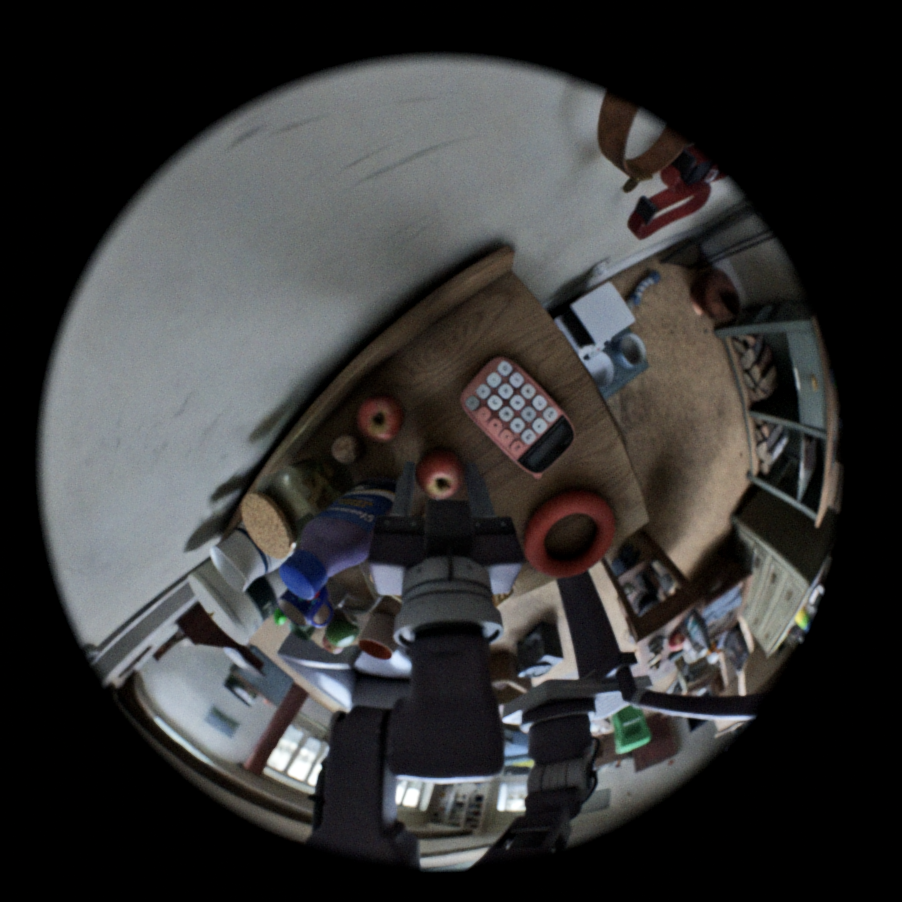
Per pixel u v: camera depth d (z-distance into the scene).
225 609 0.297
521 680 1.316
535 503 0.337
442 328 0.296
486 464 0.335
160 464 0.137
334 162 0.053
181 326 0.076
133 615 0.194
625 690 0.173
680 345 0.775
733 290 0.381
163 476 0.152
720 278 0.419
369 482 0.341
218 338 0.113
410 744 0.059
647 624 0.638
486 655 0.105
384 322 0.282
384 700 0.980
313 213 0.082
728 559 0.827
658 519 1.043
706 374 0.763
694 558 1.036
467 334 0.293
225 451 0.245
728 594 0.684
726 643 0.847
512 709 0.256
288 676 2.836
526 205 0.163
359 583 0.446
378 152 0.058
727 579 0.733
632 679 0.182
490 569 0.162
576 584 0.527
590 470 0.309
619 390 0.935
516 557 0.162
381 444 0.355
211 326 0.099
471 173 0.100
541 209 0.177
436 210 0.133
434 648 0.107
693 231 0.401
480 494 0.241
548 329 0.271
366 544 0.229
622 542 1.123
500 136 0.062
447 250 0.202
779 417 0.369
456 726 0.067
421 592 0.135
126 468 0.090
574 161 0.090
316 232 0.098
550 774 0.112
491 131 0.056
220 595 0.306
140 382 0.070
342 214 0.095
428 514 0.168
